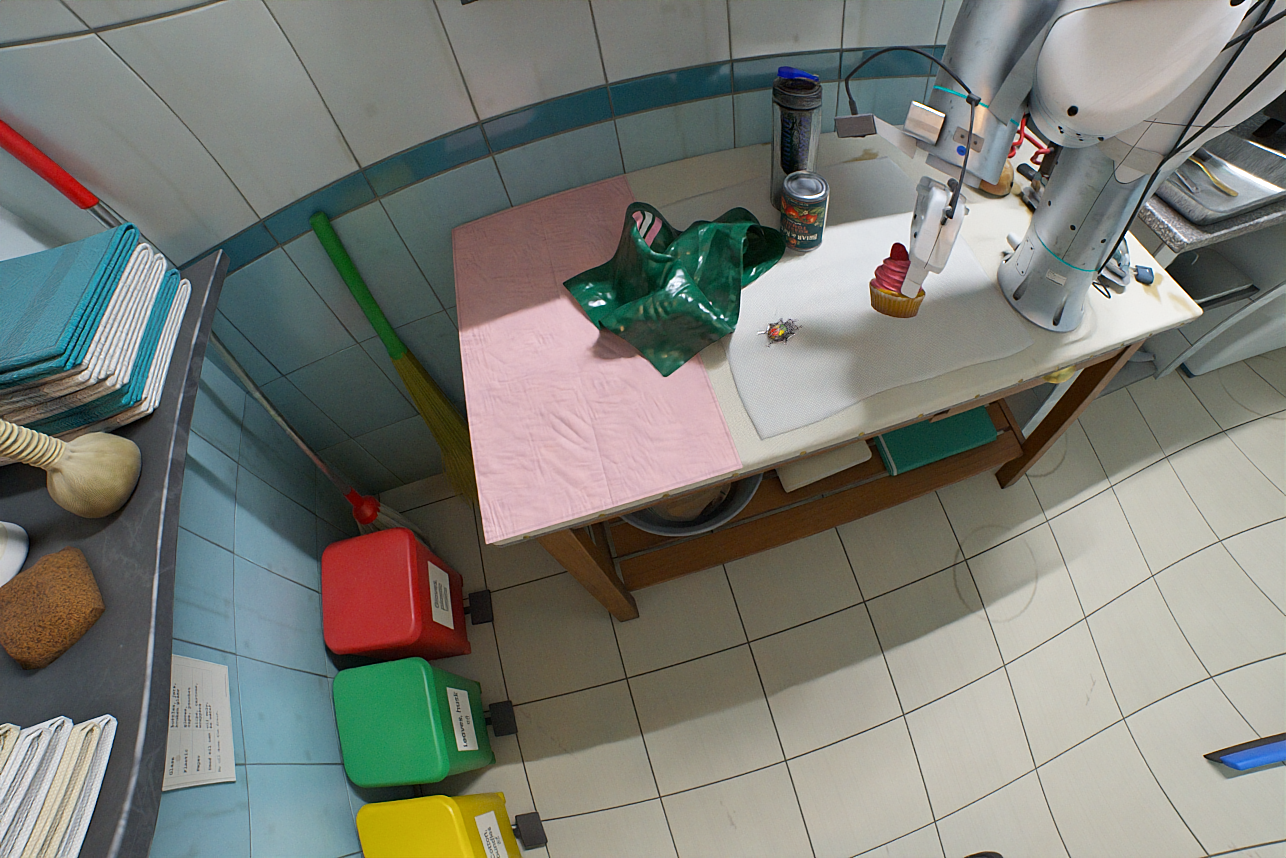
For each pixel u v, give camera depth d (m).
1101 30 0.269
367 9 0.546
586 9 0.642
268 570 1.017
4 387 0.371
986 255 0.766
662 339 0.725
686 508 1.263
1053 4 0.349
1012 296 0.714
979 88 0.405
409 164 0.788
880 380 0.691
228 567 0.885
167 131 0.578
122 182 0.610
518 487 0.686
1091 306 0.706
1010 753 1.101
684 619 1.376
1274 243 1.053
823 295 0.758
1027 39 0.365
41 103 0.525
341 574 1.146
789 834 1.113
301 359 1.068
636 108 0.819
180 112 0.566
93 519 0.415
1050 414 1.106
